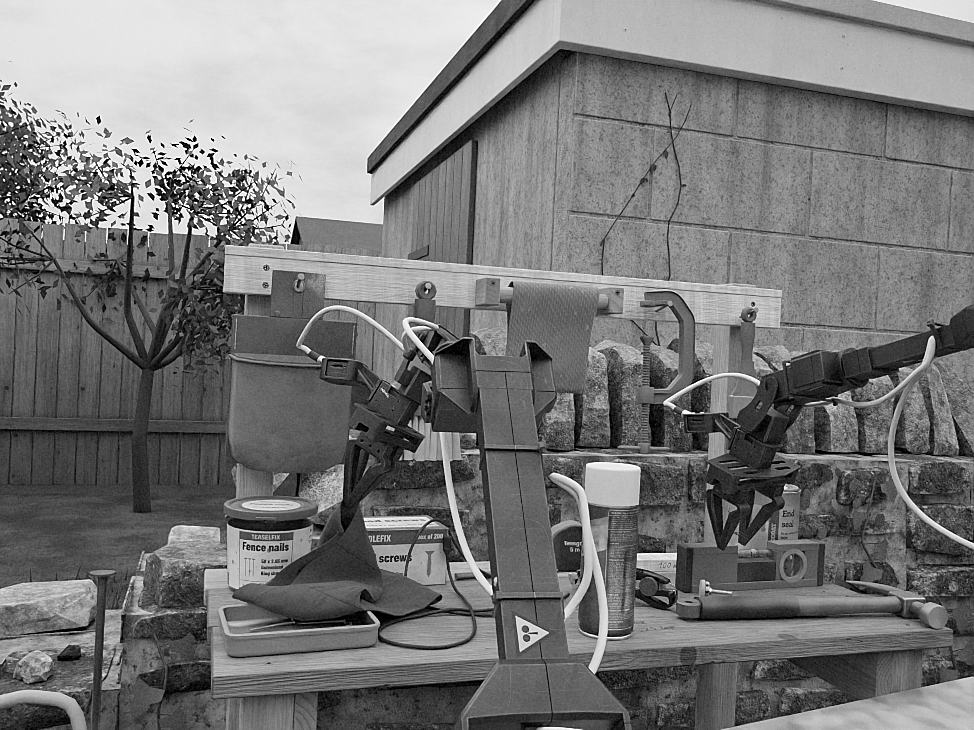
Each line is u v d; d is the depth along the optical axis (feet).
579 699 1.687
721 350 4.663
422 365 3.877
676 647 3.060
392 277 3.958
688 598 3.442
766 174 7.103
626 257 6.736
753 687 5.418
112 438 18.383
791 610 3.440
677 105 6.836
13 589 5.217
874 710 3.124
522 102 7.667
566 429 5.227
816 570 4.037
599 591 2.029
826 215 7.287
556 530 4.086
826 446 5.907
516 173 7.739
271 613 3.081
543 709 1.663
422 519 3.913
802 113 7.194
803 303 7.238
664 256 6.836
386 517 3.920
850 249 7.370
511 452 2.039
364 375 3.372
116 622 5.327
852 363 3.080
